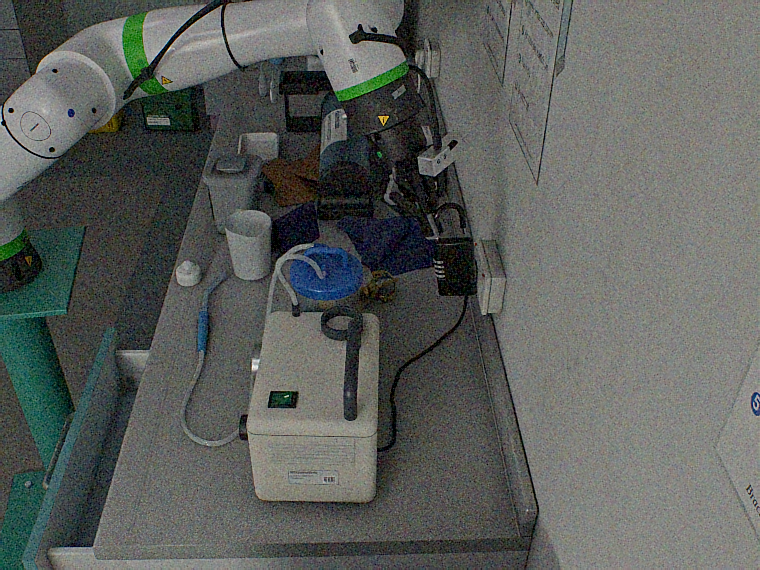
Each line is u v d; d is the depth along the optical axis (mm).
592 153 774
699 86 534
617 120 701
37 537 1060
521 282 1102
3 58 3680
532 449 1043
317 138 1990
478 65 1435
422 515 1064
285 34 1086
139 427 1183
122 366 1429
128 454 1140
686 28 553
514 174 1139
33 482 2173
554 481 931
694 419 549
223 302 1437
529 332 1056
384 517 1060
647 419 637
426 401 1241
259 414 982
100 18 4202
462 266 1100
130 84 1132
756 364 459
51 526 1095
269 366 1054
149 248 3152
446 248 1089
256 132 2013
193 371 1286
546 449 968
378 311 1424
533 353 1034
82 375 2547
